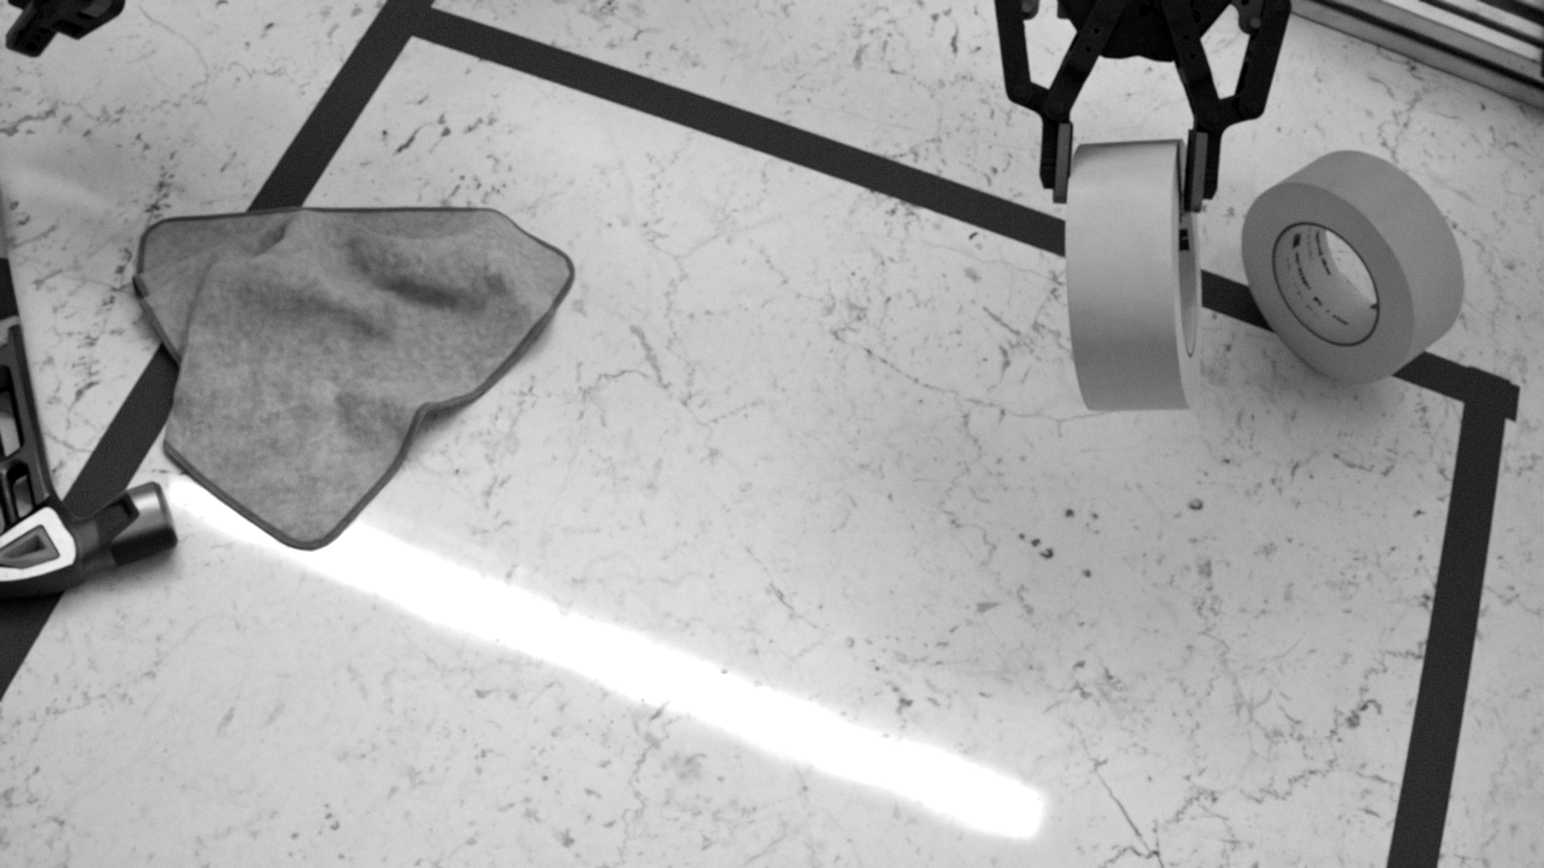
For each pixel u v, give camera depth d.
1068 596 1.016
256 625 0.955
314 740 0.927
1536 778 0.986
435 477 1.012
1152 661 1.000
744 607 0.992
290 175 1.107
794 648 0.982
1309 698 0.998
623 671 0.965
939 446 1.057
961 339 1.097
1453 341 1.139
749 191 1.138
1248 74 0.835
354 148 1.123
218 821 0.899
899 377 1.078
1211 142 0.849
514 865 0.905
